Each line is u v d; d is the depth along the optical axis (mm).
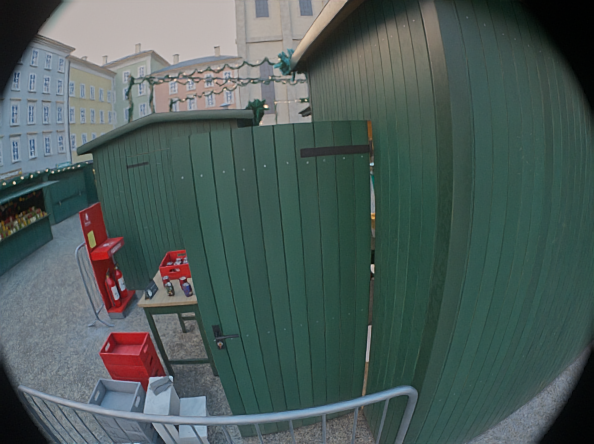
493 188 811
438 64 707
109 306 3402
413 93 913
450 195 801
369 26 1108
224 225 1343
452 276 872
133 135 3537
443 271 881
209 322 1459
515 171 807
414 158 1006
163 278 2406
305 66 2752
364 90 1359
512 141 773
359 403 909
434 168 880
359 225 1507
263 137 1276
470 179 782
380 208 1410
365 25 1147
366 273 1599
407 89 947
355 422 959
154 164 3706
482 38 655
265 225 1390
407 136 1028
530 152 795
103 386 1639
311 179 1381
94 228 3275
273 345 1588
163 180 3790
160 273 2521
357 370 1811
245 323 1507
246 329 1519
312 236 1460
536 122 765
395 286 1312
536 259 948
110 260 3656
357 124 1359
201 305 1423
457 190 785
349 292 1605
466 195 795
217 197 1303
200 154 1231
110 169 3612
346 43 1454
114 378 1816
